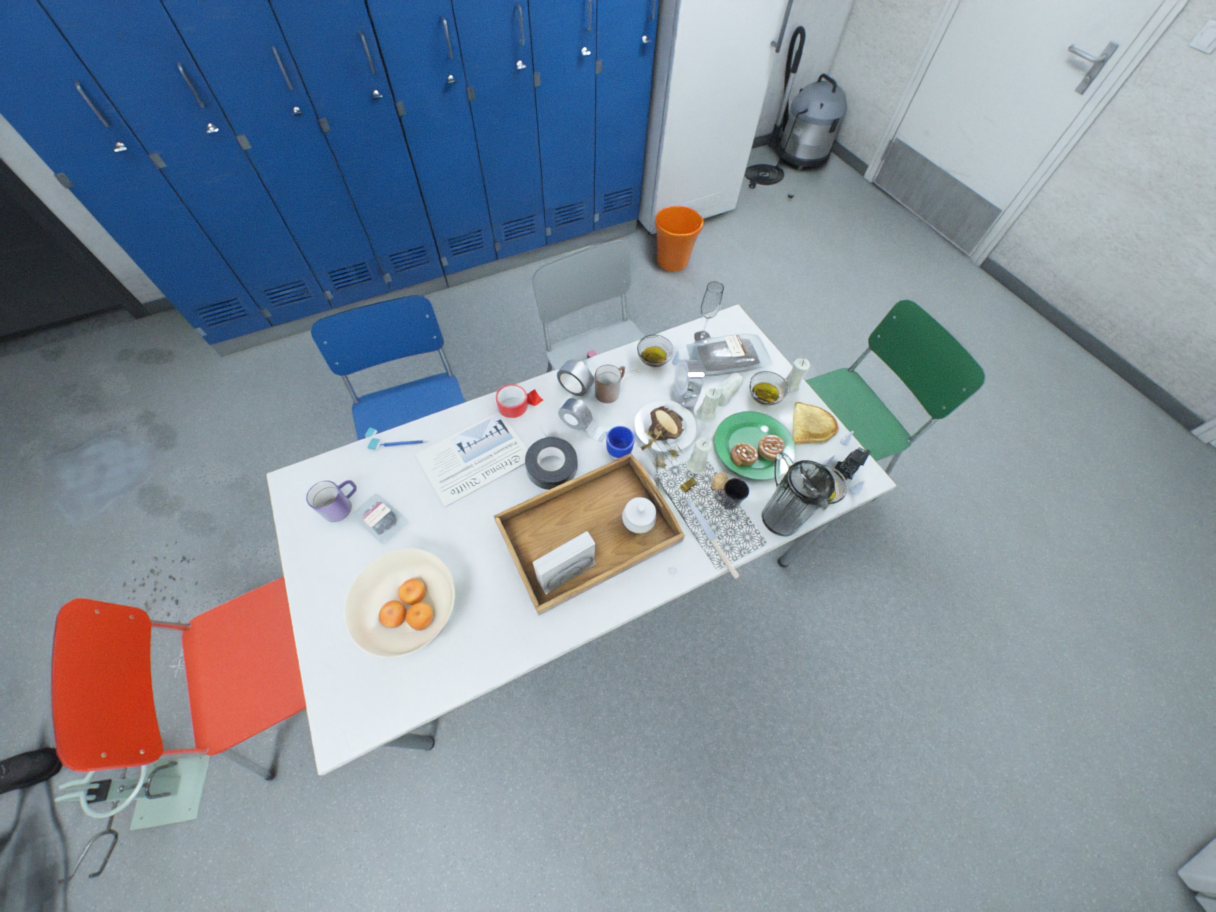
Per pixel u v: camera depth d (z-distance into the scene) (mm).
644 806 1678
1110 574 2098
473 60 2098
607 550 1349
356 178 2251
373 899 1551
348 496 1405
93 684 1190
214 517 2189
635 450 1520
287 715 1402
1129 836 1649
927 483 2309
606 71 2362
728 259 3086
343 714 1153
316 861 1596
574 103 2411
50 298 2632
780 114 3446
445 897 1555
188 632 1512
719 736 1784
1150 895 1574
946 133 2970
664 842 1629
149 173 1925
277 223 2253
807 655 1924
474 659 1215
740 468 1470
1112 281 2537
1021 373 2648
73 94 1680
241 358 2647
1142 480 2328
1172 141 2184
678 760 1745
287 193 2179
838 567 2102
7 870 1577
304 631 1244
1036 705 1844
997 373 2646
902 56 3041
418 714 1154
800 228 3247
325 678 1191
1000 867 1605
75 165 1817
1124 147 2324
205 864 1590
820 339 2756
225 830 1634
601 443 1531
